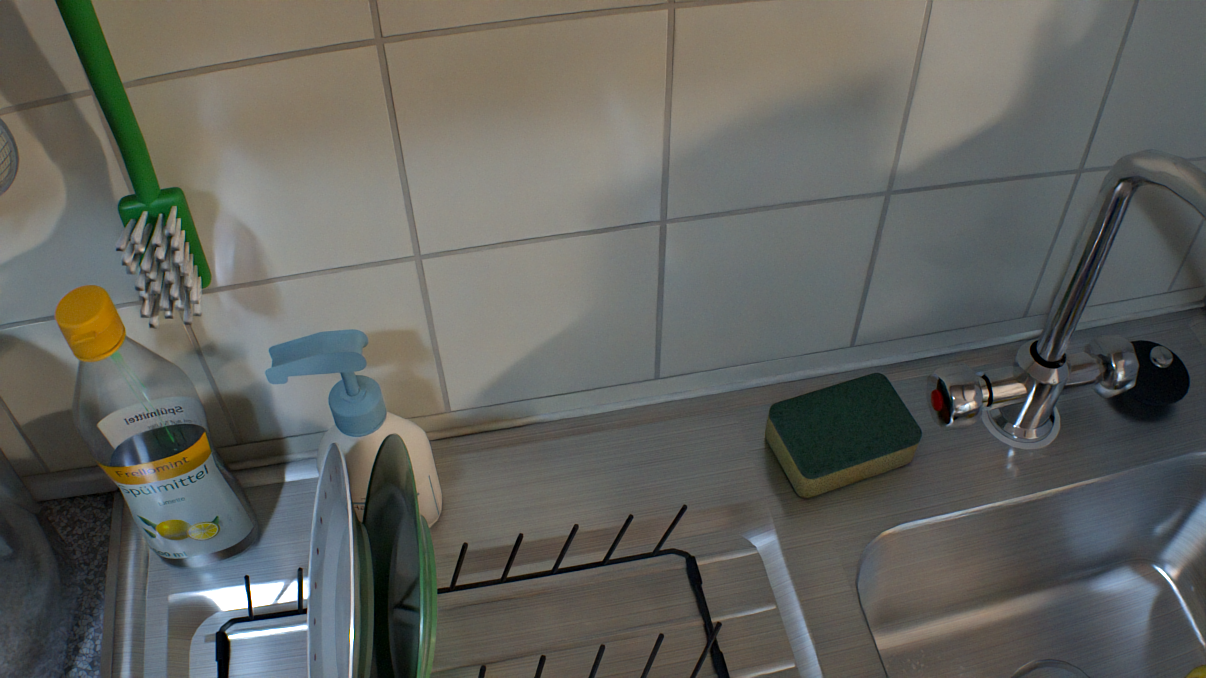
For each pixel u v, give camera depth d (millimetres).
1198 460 722
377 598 609
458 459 725
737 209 631
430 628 505
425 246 603
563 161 577
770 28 537
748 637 638
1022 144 636
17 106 471
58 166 503
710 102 566
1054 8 558
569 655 632
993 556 745
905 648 774
